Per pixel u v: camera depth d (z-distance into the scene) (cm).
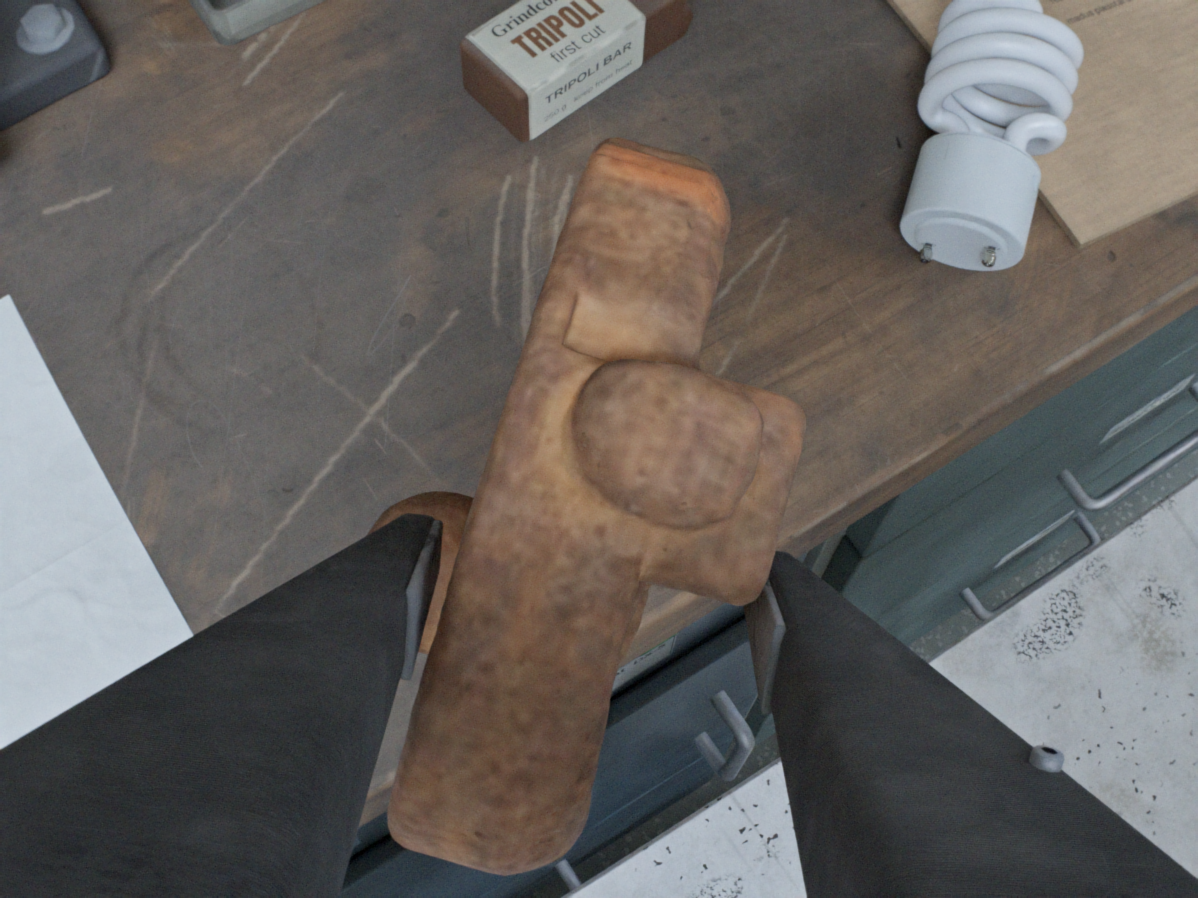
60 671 46.0
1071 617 47.9
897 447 49.9
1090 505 94.4
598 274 16.5
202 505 48.2
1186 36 56.4
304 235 51.9
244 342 50.3
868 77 55.3
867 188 53.5
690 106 54.4
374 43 54.9
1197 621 48.0
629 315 16.5
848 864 11.3
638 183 17.5
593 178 17.4
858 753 12.5
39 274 51.0
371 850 75.1
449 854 16.8
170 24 55.1
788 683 15.0
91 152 52.9
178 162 52.8
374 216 52.2
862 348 51.1
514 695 15.6
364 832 71.8
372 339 50.5
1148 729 46.6
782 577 17.2
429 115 53.8
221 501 48.3
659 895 44.3
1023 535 112.0
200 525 48.0
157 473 48.5
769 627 16.0
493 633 15.6
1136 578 48.4
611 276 16.6
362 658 13.4
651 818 135.0
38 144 53.0
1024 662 47.3
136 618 46.7
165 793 10.3
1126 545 48.8
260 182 52.6
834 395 50.5
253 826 10.0
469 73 52.6
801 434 16.7
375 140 53.4
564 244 17.0
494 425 49.6
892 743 12.7
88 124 53.3
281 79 54.2
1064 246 53.0
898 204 53.3
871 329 51.4
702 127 54.1
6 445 48.6
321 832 10.7
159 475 48.5
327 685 12.6
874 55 55.6
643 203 17.3
